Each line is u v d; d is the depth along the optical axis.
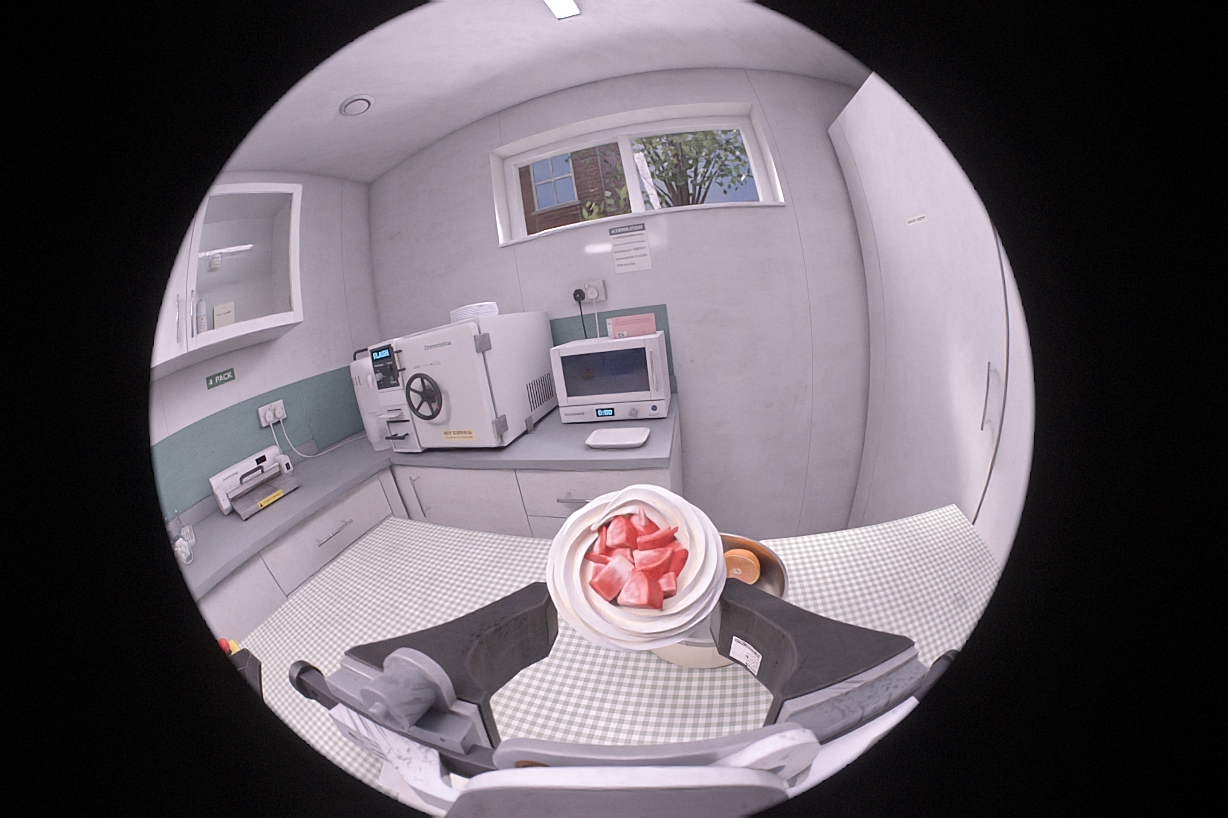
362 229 1.510
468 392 0.928
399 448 1.091
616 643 0.093
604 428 1.088
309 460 1.181
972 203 0.240
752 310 1.216
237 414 0.850
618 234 1.262
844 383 1.180
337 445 1.365
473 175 1.323
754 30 0.496
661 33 0.643
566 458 0.896
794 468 1.349
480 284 1.488
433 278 1.544
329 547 0.795
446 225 1.438
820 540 0.507
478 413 0.940
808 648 0.058
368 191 1.484
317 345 1.310
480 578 0.576
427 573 0.592
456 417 0.967
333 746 0.149
